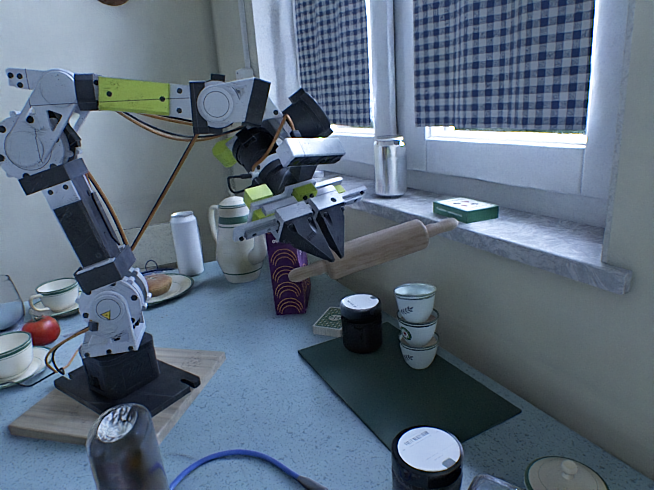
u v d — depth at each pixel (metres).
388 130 1.009
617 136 0.463
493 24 0.687
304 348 0.785
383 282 0.948
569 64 0.592
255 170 0.598
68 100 0.527
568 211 0.675
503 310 0.659
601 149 0.589
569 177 0.640
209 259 1.889
